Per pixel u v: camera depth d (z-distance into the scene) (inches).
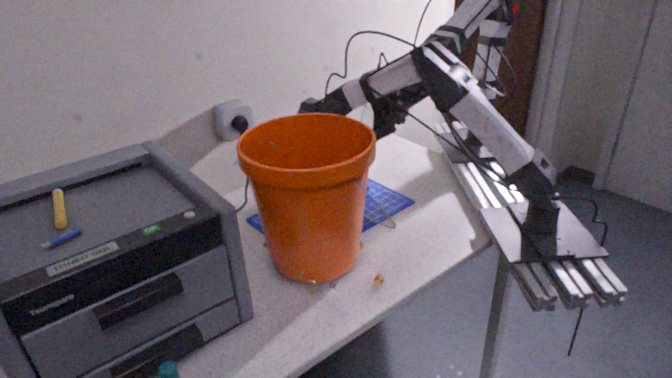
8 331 23.94
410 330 72.37
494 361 59.23
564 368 65.44
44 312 24.70
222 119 45.70
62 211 31.25
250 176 33.07
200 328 31.75
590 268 35.98
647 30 87.61
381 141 60.68
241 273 32.33
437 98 36.68
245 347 32.80
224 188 51.16
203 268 30.09
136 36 39.90
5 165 37.36
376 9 55.20
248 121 46.60
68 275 24.80
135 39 39.94
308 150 40.92
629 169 98.91
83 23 37.11
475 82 37.49
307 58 51.66
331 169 31.40
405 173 53.19
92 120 40.18
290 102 52.42
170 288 27.83
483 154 51.52
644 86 91.31
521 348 68.65
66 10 36.08
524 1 89.93
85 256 25.99
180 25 41.84
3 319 23.58
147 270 27.63
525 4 89.95
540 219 38.23
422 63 35.78
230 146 49.67
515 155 36.90
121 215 31.68
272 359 31.83
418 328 72.65
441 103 36.75
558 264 36.52
